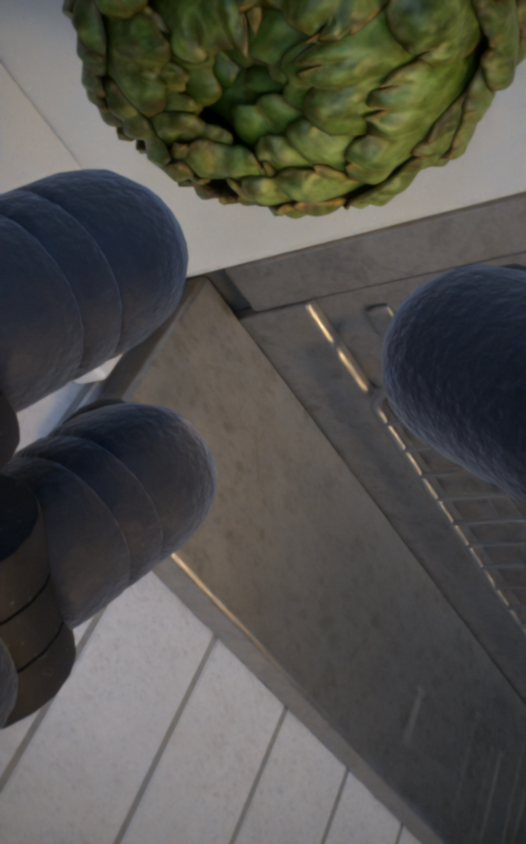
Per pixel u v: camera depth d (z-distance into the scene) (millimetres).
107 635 437
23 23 390
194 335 474
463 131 288
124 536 112
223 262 451
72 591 106
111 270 98
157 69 273
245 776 495
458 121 281
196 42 264
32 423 420
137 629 451
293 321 493
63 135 426
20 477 109
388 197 303
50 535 105
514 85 345
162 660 461
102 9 269
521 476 98
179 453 118
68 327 94
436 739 599
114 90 286
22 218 95
